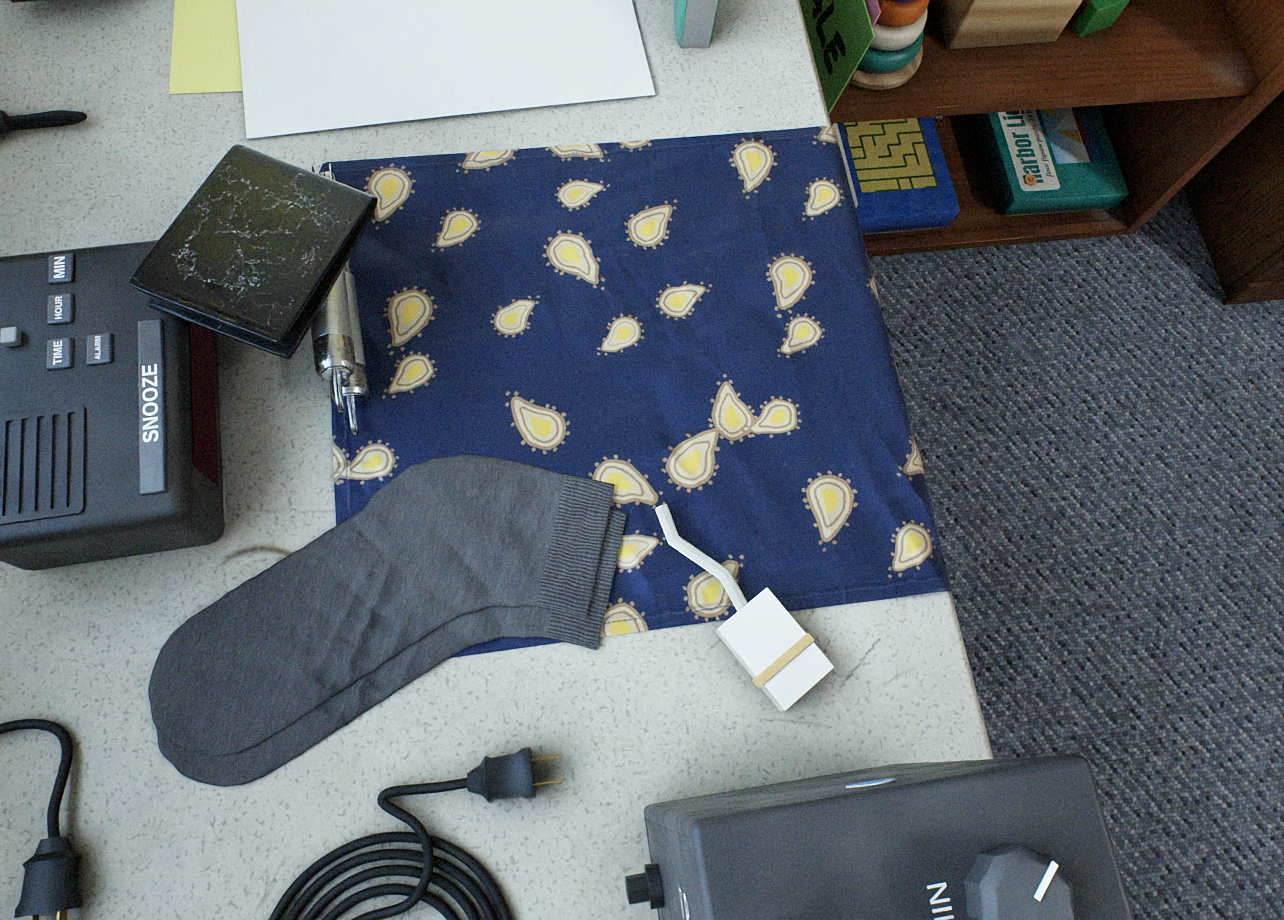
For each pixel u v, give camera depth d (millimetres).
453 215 611
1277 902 1222
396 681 508
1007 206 1431
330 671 504
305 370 566
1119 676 1305
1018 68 1168
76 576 514
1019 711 1276
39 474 469
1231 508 1407
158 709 491
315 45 644
